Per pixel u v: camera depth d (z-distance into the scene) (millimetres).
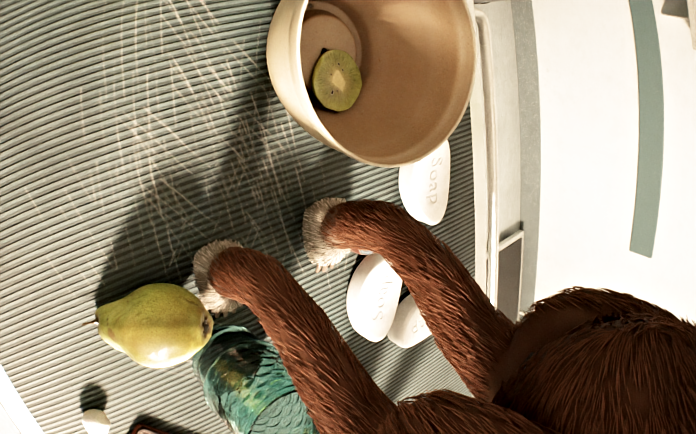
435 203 490
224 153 374
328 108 391
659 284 1651
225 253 339
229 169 380
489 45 560
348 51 399
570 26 1642
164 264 365
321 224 407
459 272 311
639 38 1377
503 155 2015
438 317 314
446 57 379
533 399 173
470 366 295
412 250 322
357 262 486
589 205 1873
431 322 323
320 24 376
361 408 241
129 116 321
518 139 2058
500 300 2166
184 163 356
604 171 1758
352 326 505
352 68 394
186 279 380
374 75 415
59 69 277
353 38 399
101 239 329
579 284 2036
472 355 292
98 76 298
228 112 367
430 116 382
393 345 553
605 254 1870
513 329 279
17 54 251
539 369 179
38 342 309
